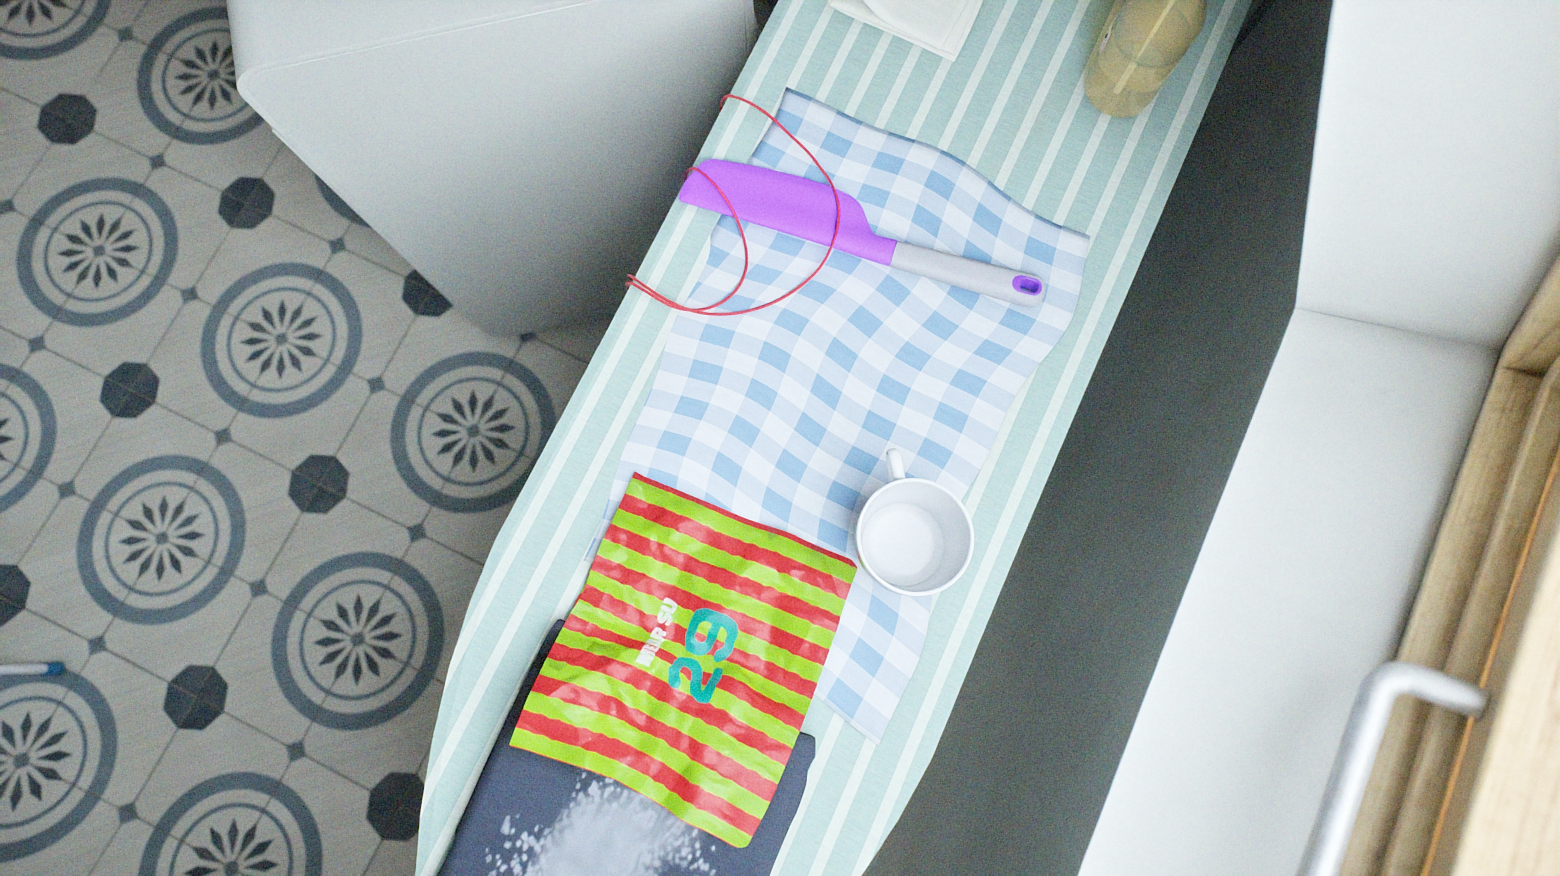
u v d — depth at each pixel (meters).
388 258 1.820
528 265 1.488
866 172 0.861
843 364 0.825
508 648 0.782
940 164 0.861
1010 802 0.978
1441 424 0.595
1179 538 0.844
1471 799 0.455
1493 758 0.455
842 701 0.766
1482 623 0.514
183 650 1.676
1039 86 0.876
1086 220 0.848
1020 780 0.978
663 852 0.729
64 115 1.898
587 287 1.623
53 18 1.942
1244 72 1.479
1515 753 0.453
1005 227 0.847
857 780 0.754
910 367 0.823
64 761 1.642
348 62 0.949
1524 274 0.527
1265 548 0.609
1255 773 0.567
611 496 0.806
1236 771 0.571
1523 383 0.569
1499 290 0.548
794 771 0.738
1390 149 0.484
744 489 0.804
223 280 1.818
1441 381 0.604
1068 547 1.204
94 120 1.895
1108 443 1.245
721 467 0.808
